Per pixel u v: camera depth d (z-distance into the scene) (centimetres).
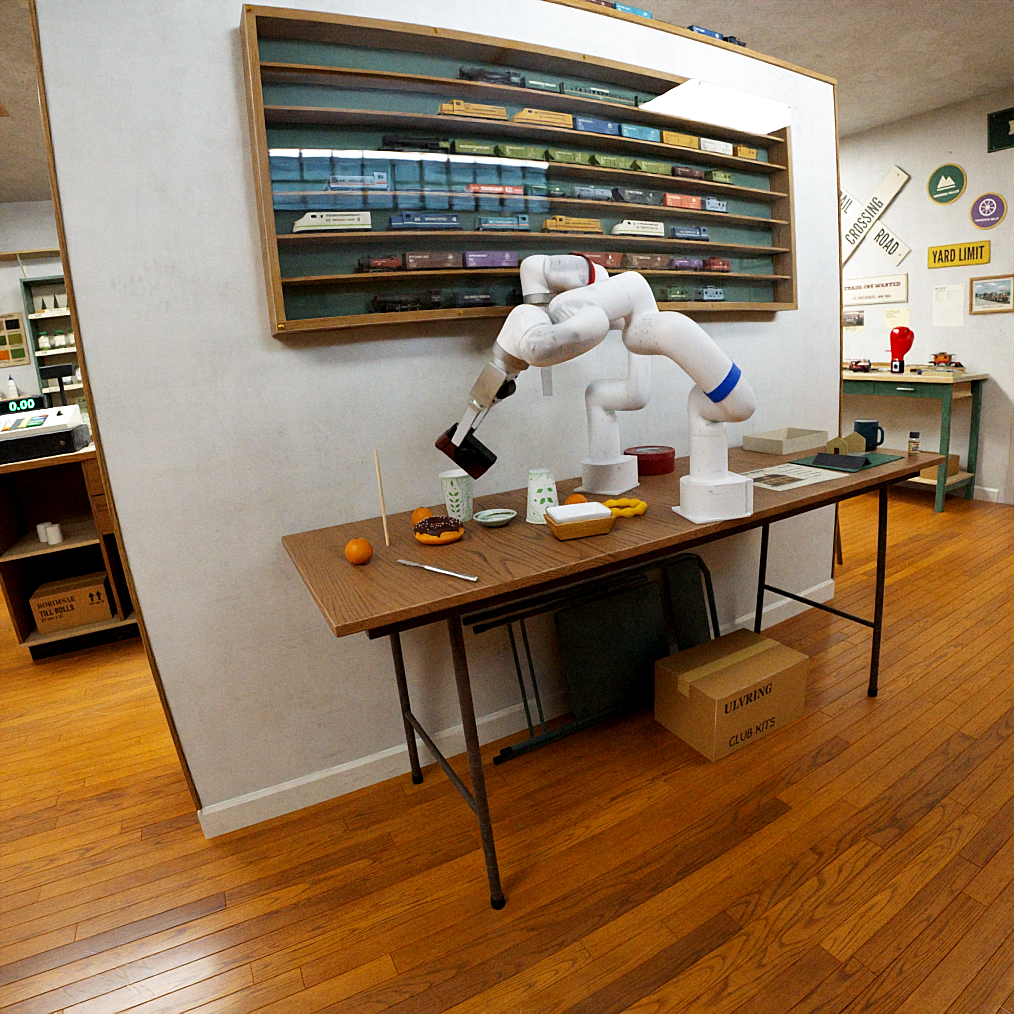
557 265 123.3
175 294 120.8
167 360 122.6
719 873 124.4
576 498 133.1
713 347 107.2
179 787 164.2
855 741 161.9
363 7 125.7
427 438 155.2
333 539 134.2
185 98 113.2
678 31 166.1
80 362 113.7
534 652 183.9
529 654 174.0
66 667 242.7
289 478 140.4
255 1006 99.8
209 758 142.1
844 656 207.8
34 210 374.6
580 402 175.2
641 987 100.5
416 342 149.0
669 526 123.8
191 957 109.9
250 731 146.1
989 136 321.6
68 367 261.6
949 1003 88.5
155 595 130.0
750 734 166.8
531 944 111.7
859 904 111.0
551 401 170.6
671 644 212.1
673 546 125.7
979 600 236.2
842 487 143.9
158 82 110.0
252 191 123.8
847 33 254.3
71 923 116.8
